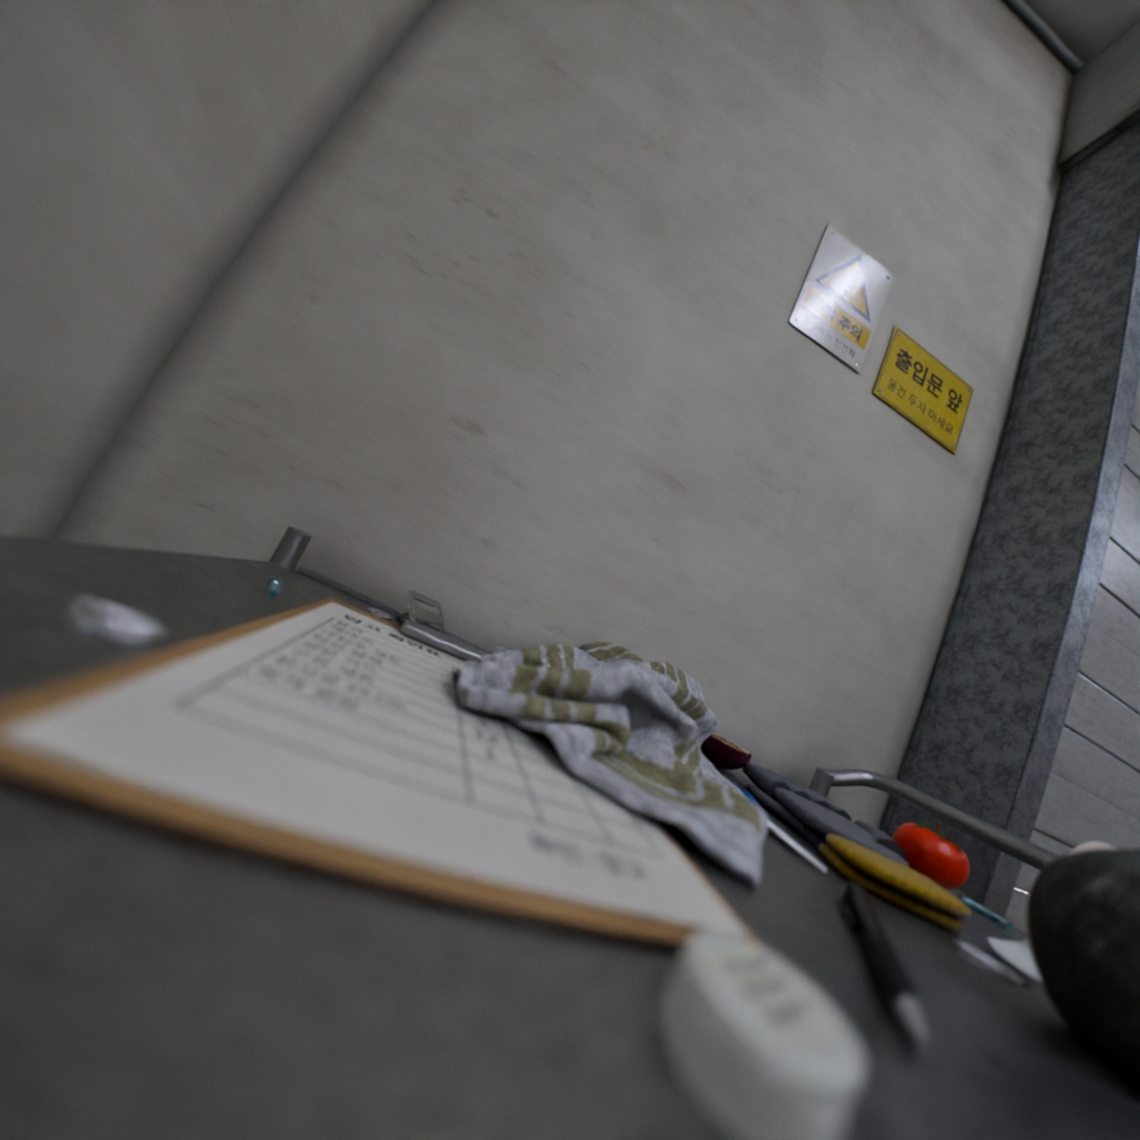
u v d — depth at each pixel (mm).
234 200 421
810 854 277
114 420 416
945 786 563
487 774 168
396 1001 70
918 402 666
